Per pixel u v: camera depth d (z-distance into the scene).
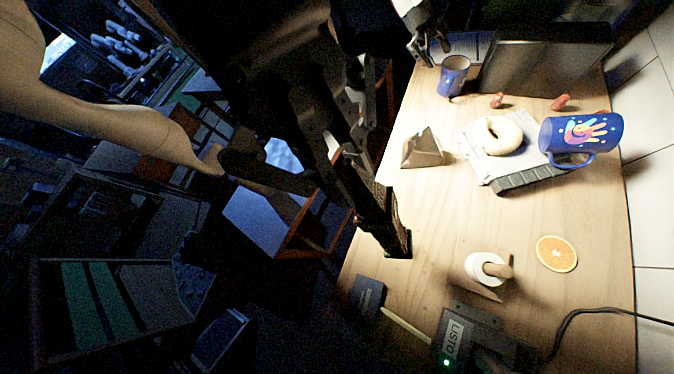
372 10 2.616
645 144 0.308
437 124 0.520
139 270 1.391
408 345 0.337
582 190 0.344
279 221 0.701
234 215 0.787
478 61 0.562
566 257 0.308
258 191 0.689
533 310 0.298
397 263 0.408
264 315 1.262
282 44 0.078
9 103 0.141
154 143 0.295
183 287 1.303
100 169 0.960
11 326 1.531
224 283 1.307
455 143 0.480
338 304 0.409
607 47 0.302
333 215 1.425
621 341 0.243
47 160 1.578
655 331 0.227
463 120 0.499
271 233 0.691
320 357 1.051
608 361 0.239
